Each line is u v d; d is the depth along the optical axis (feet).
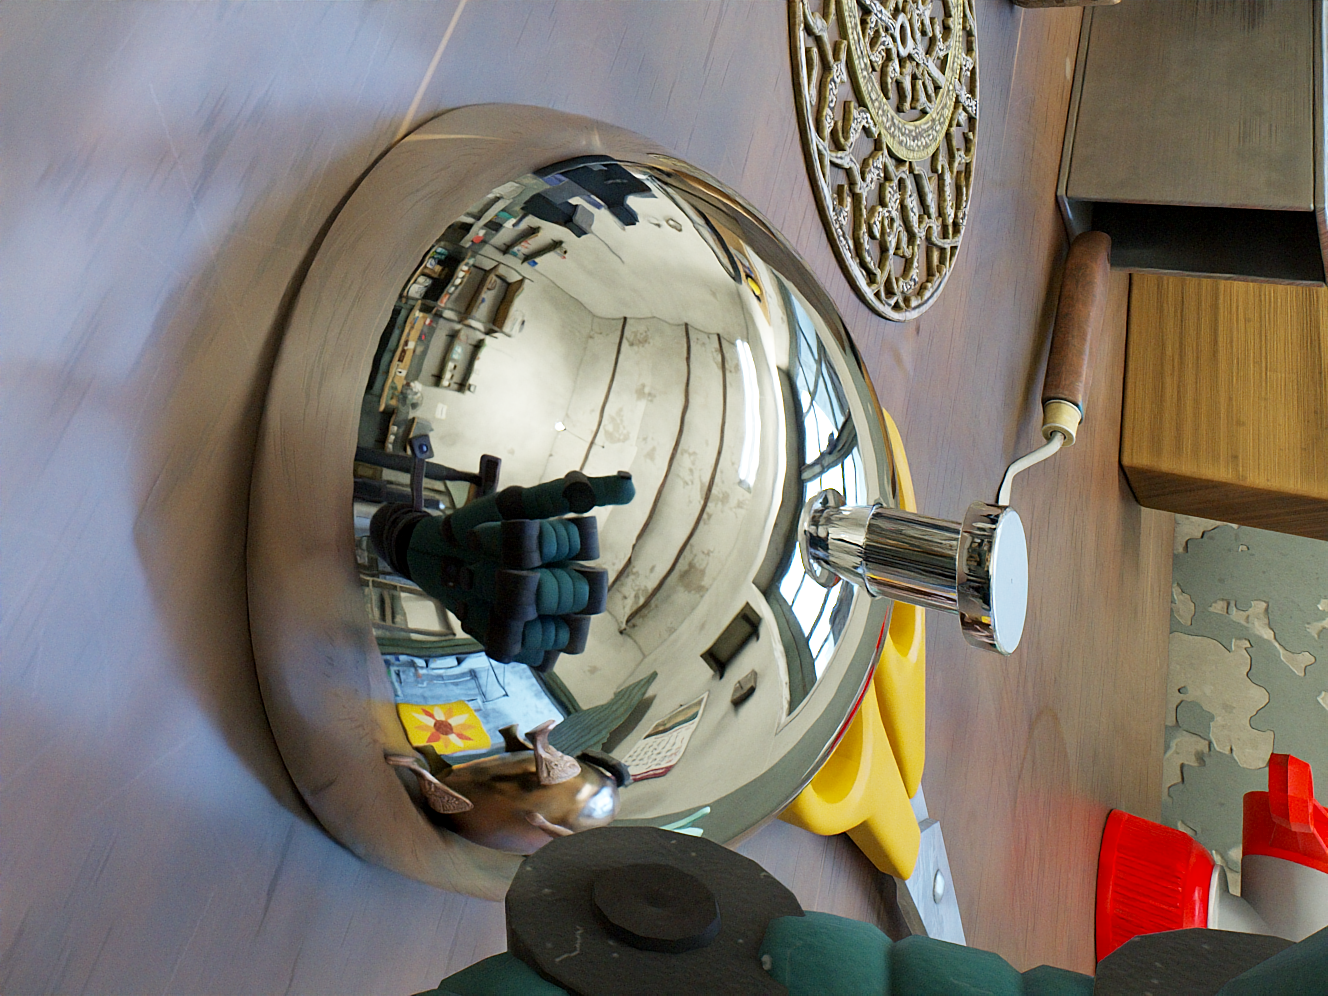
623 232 0.432
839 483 0.412
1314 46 1.335
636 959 0.182
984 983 0.172
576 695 0.375
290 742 0.415
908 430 0.943
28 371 0.360
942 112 1.037
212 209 0.418
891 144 0.932
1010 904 1.073
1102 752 1.372
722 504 0.387
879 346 0.905
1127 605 1.520
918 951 0.179
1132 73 1.423
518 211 0.438
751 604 0.384
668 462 0.387
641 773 0.381
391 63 0.496
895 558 0.408
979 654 1.047
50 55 0.372
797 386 0.417
